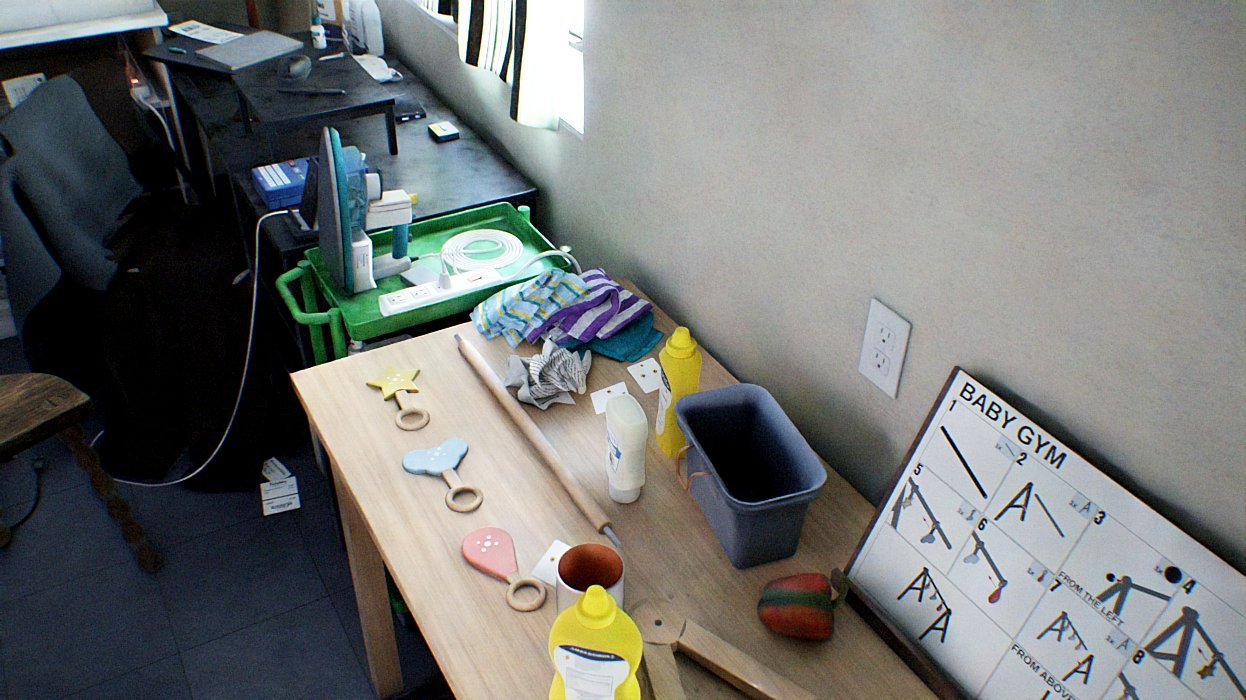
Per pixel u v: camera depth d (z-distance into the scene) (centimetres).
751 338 160.7
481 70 225.4
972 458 116.6
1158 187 93.8
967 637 116.1
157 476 251.0
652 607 122.3
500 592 128.5
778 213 145.4
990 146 109.3
